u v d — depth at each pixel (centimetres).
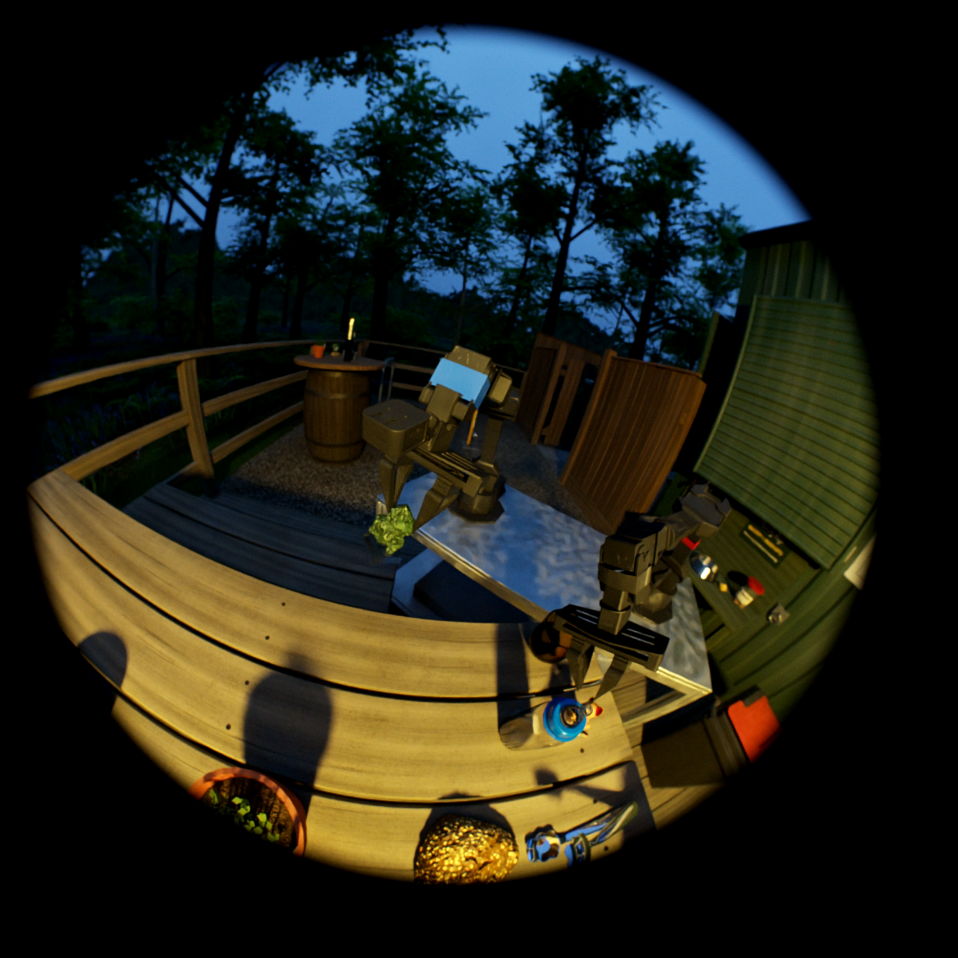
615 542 23.5
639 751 43.7
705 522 28.5
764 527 67.9
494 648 34.2
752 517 76.3
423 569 114.9
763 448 68.2
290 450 211.1
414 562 117.7
